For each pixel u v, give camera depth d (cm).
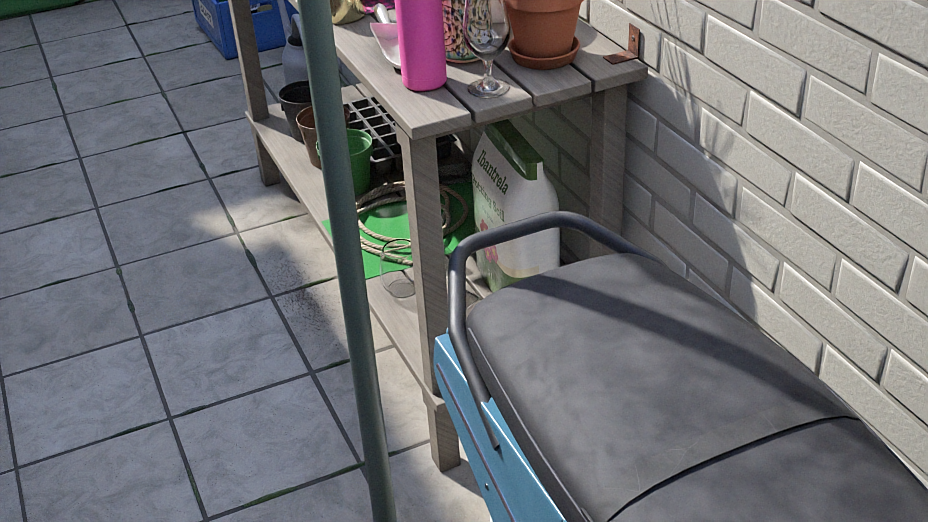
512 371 120.0
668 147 181.5
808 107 145.9
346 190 147.8
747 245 168.3
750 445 106.0
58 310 261.9
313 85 138.8
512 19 177.3
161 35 392.1
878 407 150.1
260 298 261.7
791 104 148.6
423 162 173.5
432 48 171.4
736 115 161.5
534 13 173.2
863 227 142.3
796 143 150.1
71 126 338.6
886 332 144.0
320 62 136.6
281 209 293.2
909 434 145.7
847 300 149.6
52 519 208.2
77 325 256.7
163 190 304.3
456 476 211.7
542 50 178.1
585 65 180.2
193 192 302.7
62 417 231.3
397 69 182.8
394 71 182.3
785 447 105.8
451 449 210.2
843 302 150.5
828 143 144.2
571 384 114.7
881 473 104.3
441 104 171.8
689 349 116.9
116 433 226.6
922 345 138.3
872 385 150.1
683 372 113.8
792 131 150.1
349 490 210.3
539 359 119.2
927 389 139.7
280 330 251.2
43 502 211.8
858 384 152.7
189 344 248.8
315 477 213.4
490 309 129.2
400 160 264.4
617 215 196.7
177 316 257.4
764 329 170.3
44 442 225.4
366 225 247.4
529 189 199.9
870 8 129.9
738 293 174.3
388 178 264.0
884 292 142.3
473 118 170.7
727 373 113.6
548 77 177.4
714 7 158.8
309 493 210.2
